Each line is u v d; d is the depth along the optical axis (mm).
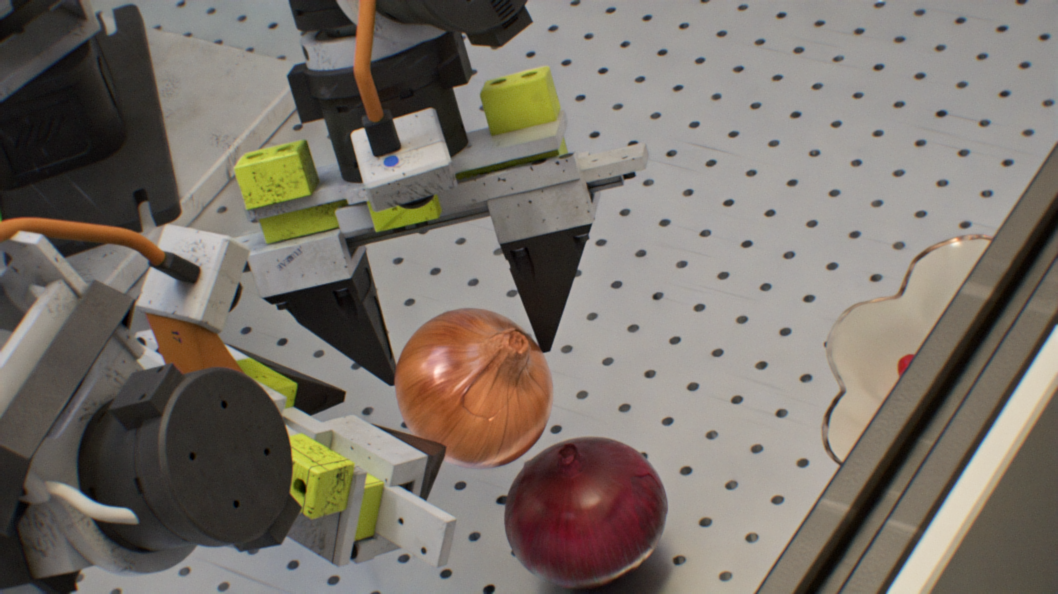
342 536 1006
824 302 1314
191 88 1542
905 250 1327
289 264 1124
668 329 1326
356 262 1138
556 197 1100
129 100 1531
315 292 1130
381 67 1078
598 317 1344
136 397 890
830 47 1459
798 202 1372
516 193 1101
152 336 1082
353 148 1097
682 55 1485
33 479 897
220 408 904
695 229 1376
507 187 1100
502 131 1118
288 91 1521
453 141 1104
